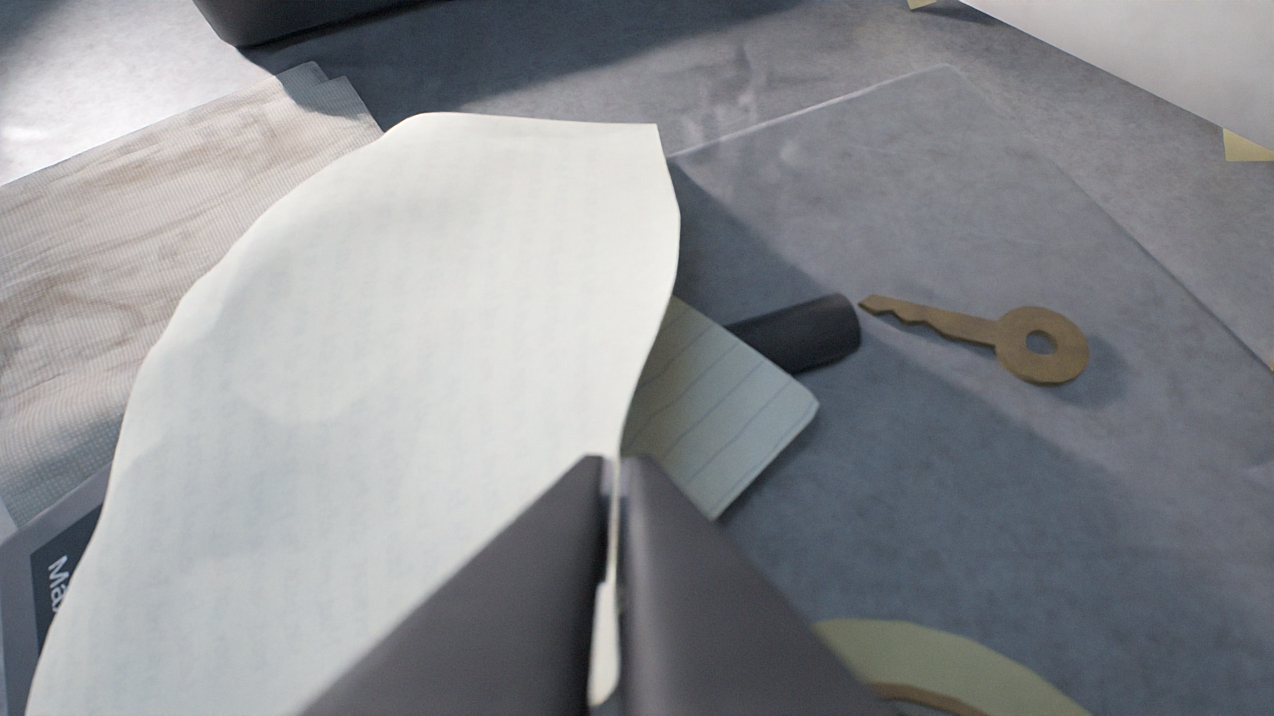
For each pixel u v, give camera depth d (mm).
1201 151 429
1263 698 177
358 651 162
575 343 171
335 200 238
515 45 476
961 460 207
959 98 279
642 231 202
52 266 382
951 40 478
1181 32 400
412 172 249
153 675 174
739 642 62
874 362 223
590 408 153
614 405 143
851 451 209
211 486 188
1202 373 221
